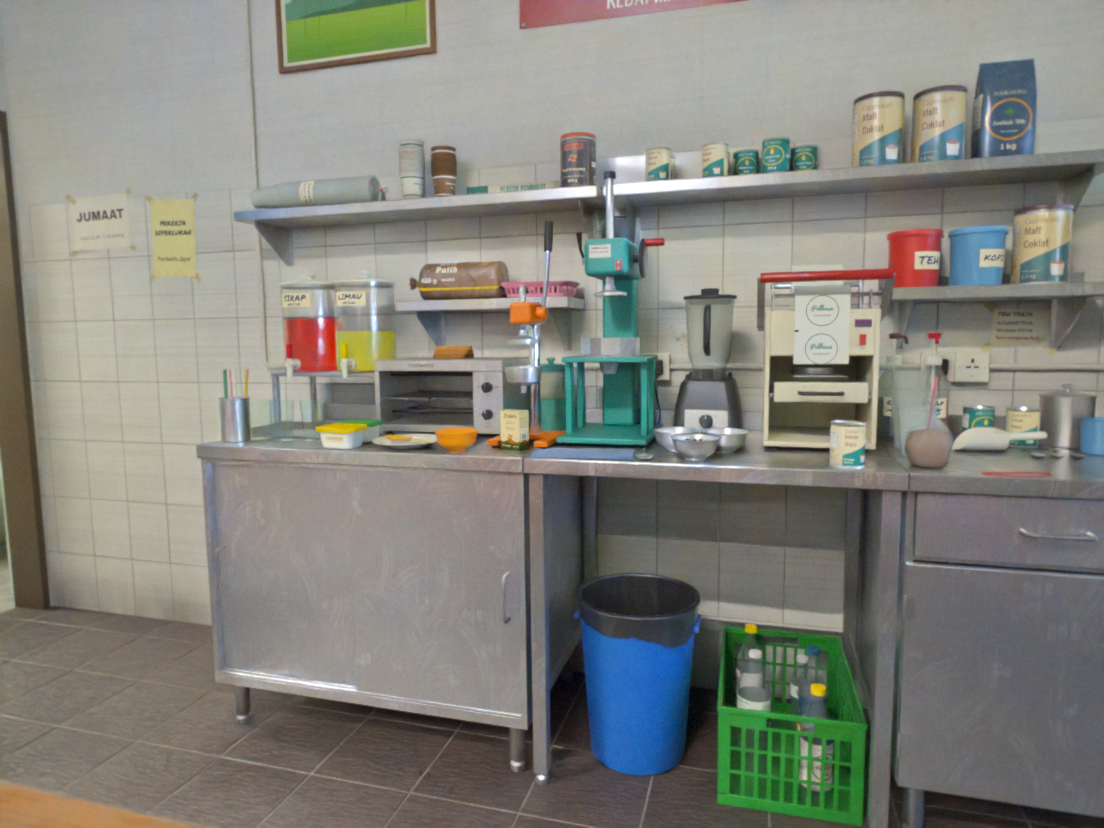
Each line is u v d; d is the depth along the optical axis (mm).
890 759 1604
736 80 2136
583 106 2273
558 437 1933
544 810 1767
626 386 2121
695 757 1980
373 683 1982
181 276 2780
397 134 2463
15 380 3016
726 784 1773
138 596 3017
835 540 2194
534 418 2036
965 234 1865
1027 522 1478
